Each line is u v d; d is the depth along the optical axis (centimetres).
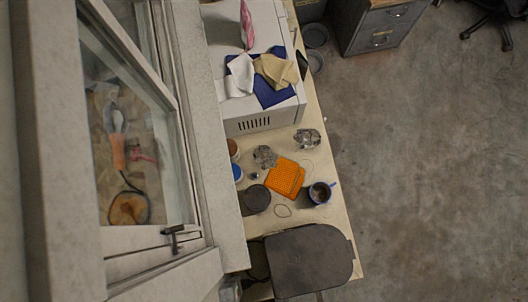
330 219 139.3
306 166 143.8
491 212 226.7
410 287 216.8
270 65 121.6
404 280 217.7
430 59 249.5
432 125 239.1
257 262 135.8
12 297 23.1
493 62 249.1
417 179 231.2
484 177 231.6
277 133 146.8
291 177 141.6
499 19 245.3
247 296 133.1
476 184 230.6
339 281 103.2
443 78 246.5
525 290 216.6
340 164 233.2
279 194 141.4
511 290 216.6
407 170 232.5
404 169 232.6
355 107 241.7
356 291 216.3
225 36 126.6
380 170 232.4
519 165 233.3
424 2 198.6
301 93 122.2
